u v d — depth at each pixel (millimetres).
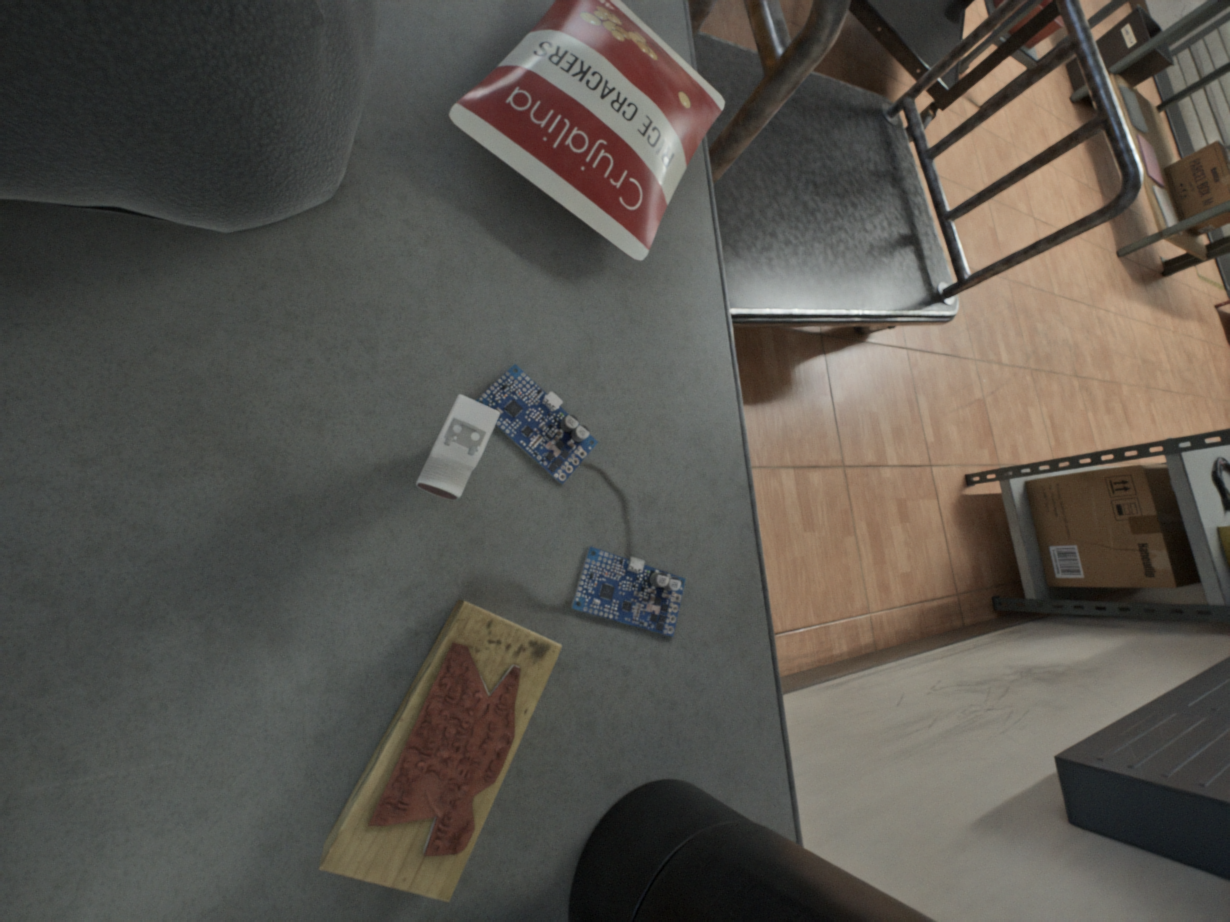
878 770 686
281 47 131
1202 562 1200
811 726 866
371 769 164
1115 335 2572
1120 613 1329
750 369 1330
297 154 155
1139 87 3875
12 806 138
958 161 2159
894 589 1408
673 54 304
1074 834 510
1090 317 2470
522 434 226
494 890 186
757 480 1260
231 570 170
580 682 217
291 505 182
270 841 161
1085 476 1466
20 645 145
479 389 223
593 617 225
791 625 1213
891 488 1494
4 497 150
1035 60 2184
